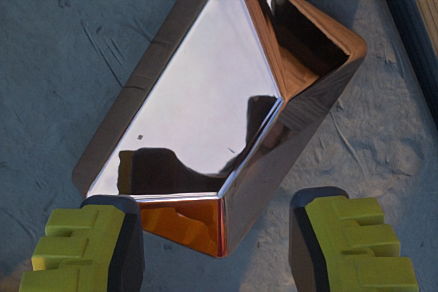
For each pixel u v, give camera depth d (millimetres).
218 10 215
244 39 216
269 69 217
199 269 270
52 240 180
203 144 222
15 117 224
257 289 283
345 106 263
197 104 220
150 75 223
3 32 213
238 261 275
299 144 242
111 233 184
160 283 267
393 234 179
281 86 218
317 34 227
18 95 222
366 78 261
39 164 233
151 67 224
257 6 216
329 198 193
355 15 249
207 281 274
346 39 234
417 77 301
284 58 219
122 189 226
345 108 263
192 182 224
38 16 214
